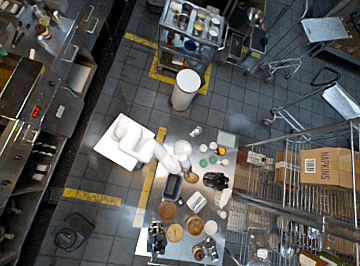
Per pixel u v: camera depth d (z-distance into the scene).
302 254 0.796
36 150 1.596
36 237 1.633
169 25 1.552
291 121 2.666
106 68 2.149
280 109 2.240
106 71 2.148
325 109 2.895
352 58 2.979
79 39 1.468
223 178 1.076
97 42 2.193
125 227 1.826
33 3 1.301
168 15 1.615
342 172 0.738
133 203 1.893
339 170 0.737
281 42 2.989
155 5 2.353
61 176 1.886
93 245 1.725
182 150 1.327
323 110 2.879
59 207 1.726
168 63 2.179
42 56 1.235
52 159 1.610
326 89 1.656
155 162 2.044
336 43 2.822
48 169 1.585
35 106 1.178
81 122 1.945
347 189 0.797
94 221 1.771
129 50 2.275
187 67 2.233
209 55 1.971
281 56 2.916
